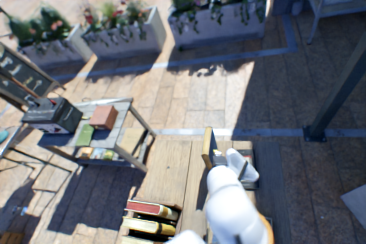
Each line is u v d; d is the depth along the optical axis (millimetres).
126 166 1740
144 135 1865
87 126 1516
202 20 2311
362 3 1762
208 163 818
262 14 2112
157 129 2071
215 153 533
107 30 2644
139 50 2870
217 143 959
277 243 681
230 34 2410
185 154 977
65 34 2917
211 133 774
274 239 689
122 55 3013
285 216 717
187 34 2508
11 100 2662
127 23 2631
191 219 804
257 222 252
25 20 3139
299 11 2354
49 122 1383
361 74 972
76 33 3071
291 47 2162
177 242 263
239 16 2199
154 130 2076
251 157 861
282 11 2485
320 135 1550
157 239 738
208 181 415
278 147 862
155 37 2636
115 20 2676
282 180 785
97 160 1862
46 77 2787
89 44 2926
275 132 1677
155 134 2004
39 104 1474
